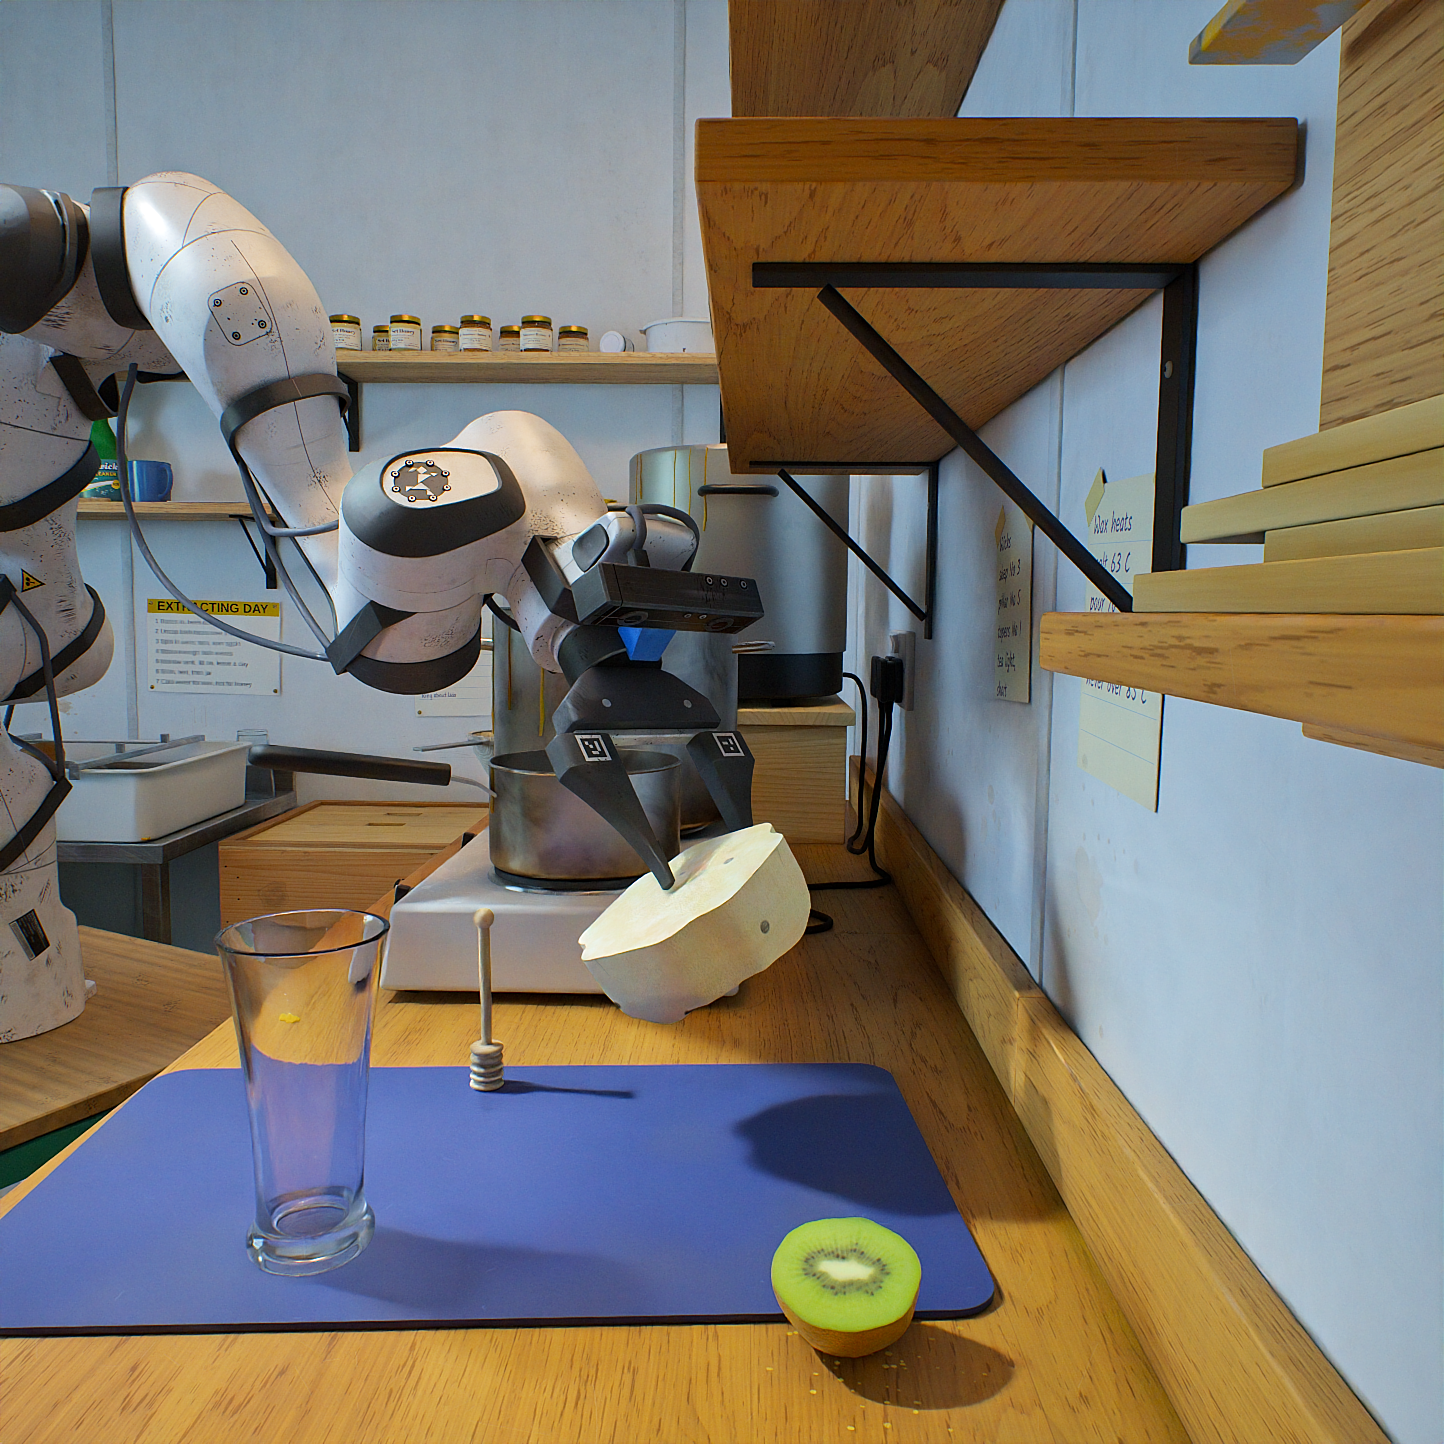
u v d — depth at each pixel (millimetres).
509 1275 505
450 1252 523
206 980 1134
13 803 972
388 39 2440
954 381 715
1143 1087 524
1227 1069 433
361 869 2075
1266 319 408
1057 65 693
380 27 2438
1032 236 438
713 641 1102
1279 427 397
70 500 972
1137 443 542
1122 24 572
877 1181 591
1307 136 380
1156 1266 448
